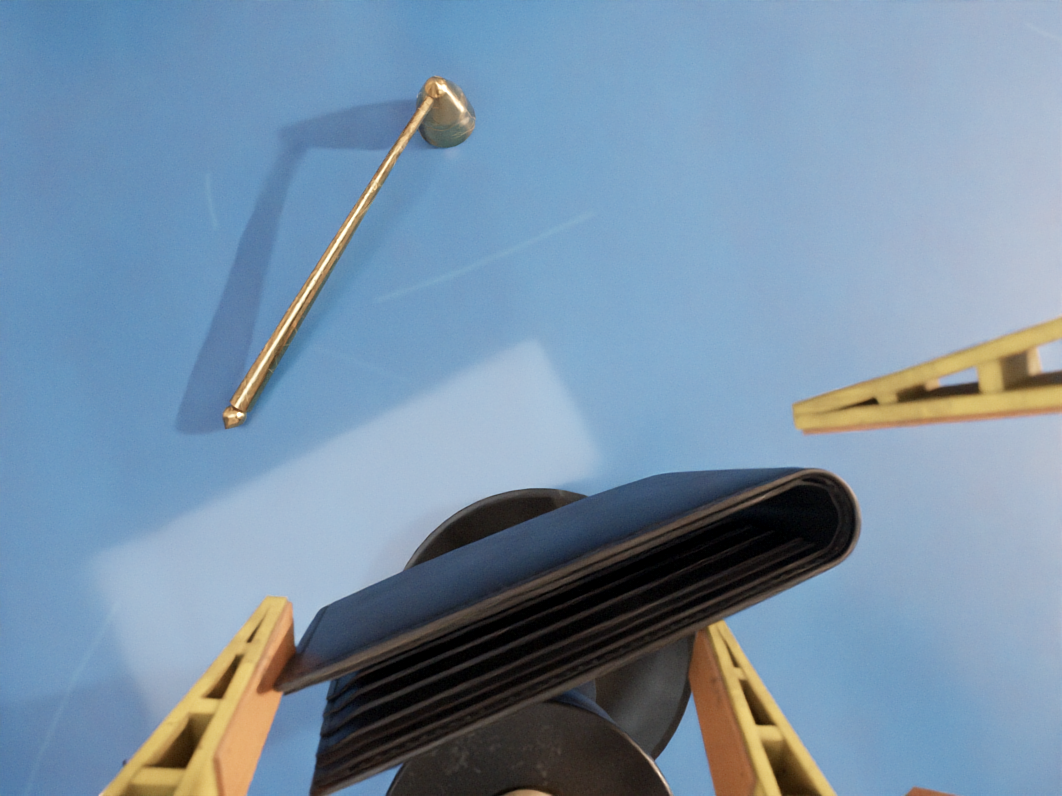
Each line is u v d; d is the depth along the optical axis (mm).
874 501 410
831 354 421
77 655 404
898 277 426
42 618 407
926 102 440
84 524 413
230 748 113
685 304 426
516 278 429
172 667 403
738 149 438
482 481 414
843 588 404
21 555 411
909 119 439
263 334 426
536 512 405
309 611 406
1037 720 393
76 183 440
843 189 434
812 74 443
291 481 415
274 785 394
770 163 436
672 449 415
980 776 390
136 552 411
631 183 436
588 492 412
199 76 448
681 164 437
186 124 444
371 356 424
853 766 391
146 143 443
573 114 442
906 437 414
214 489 415
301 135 442
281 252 433
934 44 445
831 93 442
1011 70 442
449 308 427
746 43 447
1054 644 398
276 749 396
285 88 446
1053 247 427
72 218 437
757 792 111
